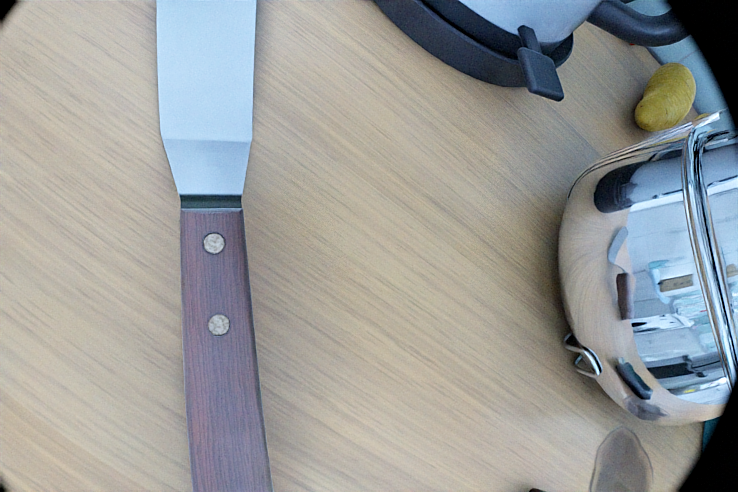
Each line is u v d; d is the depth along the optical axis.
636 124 0.290
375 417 0.145
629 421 0.196
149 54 0.150
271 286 0.144
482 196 0.196
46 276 0.117
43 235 0.119
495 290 0.183
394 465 0.142
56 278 0.118
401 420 0.148
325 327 0.147
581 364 0.192
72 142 0.130
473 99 0.215
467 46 0.197
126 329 0.122
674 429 0.213
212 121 0.151
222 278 0.114
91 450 0.108
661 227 0.137
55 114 0.130
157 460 0.115
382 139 0.182
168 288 0.130
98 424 0.111
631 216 0.150
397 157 0.182
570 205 0.187
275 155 0.159
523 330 0.183
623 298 0.147
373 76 0.191
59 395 0.109
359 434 0.141
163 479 0.114
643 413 0.159
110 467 0.109
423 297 0.167
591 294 0.160
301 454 0.131
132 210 0.133
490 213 0.195
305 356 0.141
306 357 0.141
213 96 0.153
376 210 0.170
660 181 0.145
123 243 0.129
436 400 0.156
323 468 0.133
